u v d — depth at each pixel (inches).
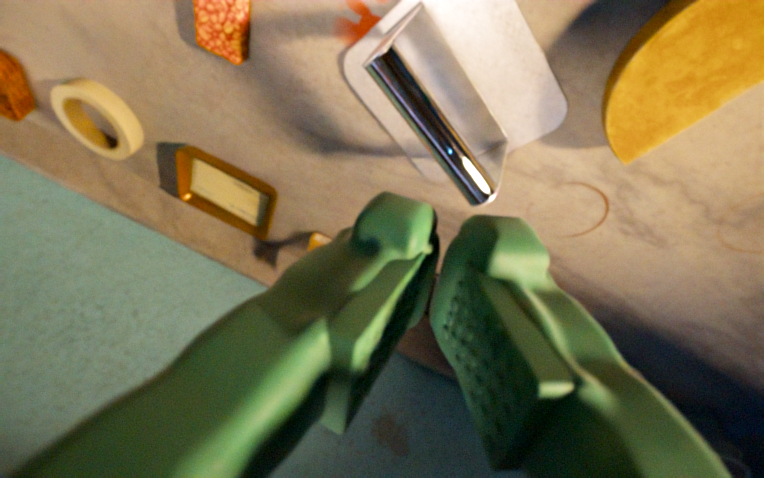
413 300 2.96
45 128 19.21
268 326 1.98
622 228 13.48
